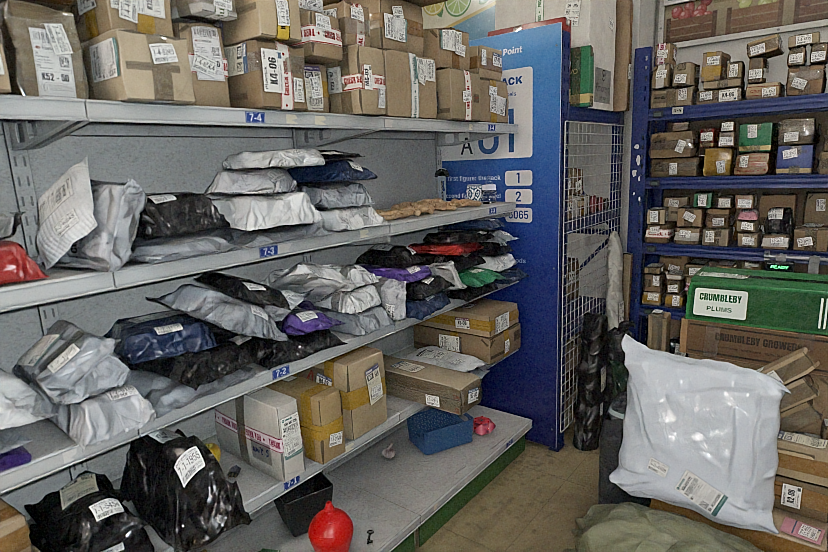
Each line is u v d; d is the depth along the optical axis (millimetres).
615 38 2871
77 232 1129
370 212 1774
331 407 1680
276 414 1547
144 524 1233
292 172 1706
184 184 1743
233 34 1413
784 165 2582
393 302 1880
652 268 3038
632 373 1858
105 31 1160
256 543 1944
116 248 1141
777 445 1713
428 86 1963
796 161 2550
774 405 1627
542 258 2618
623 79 2888
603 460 2106
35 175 1422
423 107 1953
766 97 2580
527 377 2798
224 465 1707
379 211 2003
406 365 2176
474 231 2338
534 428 2832
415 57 1889
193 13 1284
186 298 1432
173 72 1188
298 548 1909
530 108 2510
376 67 1686
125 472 1475
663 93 2845
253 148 1930
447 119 2073
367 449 2554
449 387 1981
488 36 2680
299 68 1471
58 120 1170
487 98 2300
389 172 2510
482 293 2266
